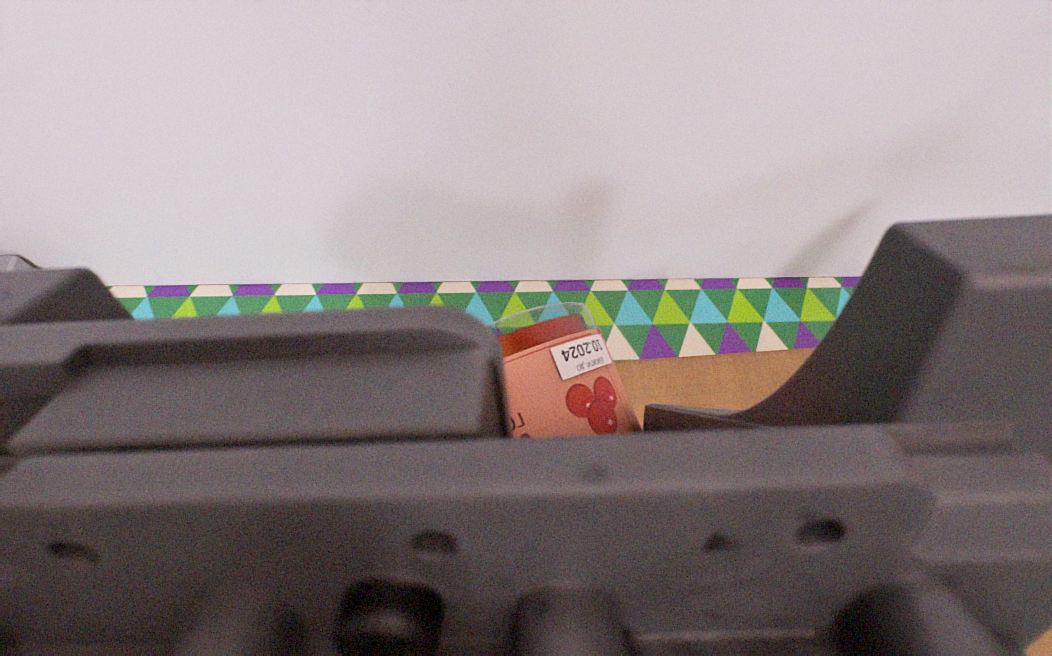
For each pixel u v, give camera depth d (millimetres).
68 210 252
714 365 311
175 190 244
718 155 245
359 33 183
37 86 193
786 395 68
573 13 181
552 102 213
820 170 258
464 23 182
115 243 276
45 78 191
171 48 183
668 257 318
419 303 320
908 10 187
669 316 328
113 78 192
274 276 311
